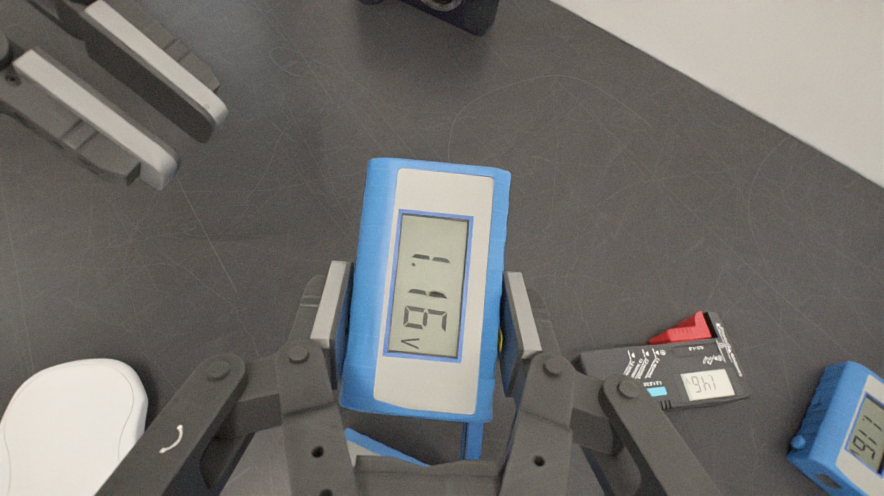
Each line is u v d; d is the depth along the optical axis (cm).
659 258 35.9
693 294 34.7
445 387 14.3
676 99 45.1
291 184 35.8
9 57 10.0
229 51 42.1
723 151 42.3
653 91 45.3
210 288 31.2
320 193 35.7
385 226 14.9
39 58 10.2
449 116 40.9
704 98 45.6
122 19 11.2
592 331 32.4
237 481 25.9
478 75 43.8
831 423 28.7
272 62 41.9
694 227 37.7
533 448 9.6
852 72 38.0
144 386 27.8
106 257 31.5
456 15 45.8
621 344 32.2
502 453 28.0
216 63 41.2
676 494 9.5
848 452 27.7
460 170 15.2
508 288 14.8
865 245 38.7
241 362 11.4
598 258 35.4
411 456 27.4
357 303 14.8
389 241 14.8
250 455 26.6
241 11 44.9
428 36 45.8
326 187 36.0
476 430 14.6
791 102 42.5
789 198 40.3
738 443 29.7
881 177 41.8
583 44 47.7
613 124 42.5
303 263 32.7
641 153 41.1
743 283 35.6
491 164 38.8
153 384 27.9
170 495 9.0
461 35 46.4
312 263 32.8
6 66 10.1
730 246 37.2
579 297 33.6
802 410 31.2
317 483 8.7
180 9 44.1
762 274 36.2
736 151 42.5
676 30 44.7
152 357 28.6
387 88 41.8
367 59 43.4
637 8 45.6
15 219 32.1
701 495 9.6
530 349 12.7
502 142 40.1
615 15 47.5
